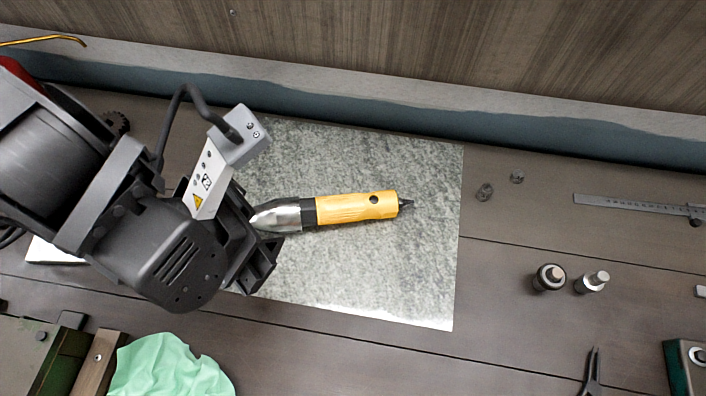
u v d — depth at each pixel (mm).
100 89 733
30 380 428
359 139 660
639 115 561
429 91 592
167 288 258
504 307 543
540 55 466
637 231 589
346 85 612
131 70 670
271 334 530
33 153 233
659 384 502
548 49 457
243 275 394
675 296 548
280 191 620
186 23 518
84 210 250
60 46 649
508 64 485
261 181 628
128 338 529
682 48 429
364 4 448
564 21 424
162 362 509
